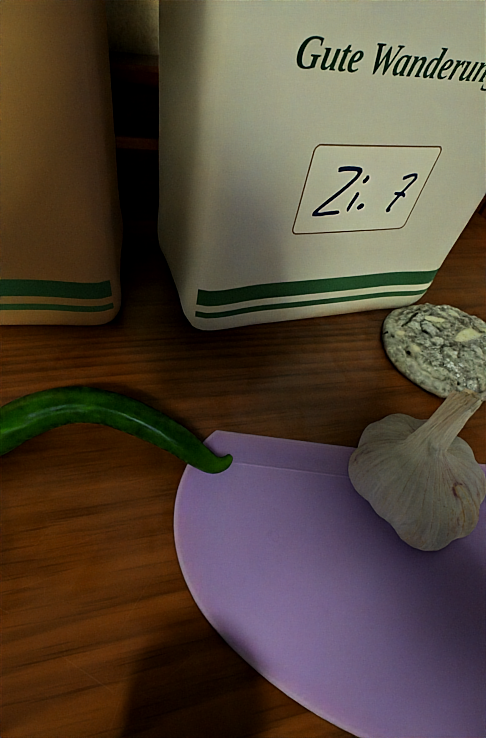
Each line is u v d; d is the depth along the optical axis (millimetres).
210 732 138
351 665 154
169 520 184
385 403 247
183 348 256
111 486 191
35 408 182
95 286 234
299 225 228
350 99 184
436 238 267
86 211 200
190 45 185
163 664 149
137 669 147
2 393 216
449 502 162
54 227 205
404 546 188
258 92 168
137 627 155
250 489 196
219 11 148
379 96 187
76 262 221
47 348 241
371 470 176
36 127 171
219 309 253
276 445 216
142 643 152
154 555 173
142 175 344
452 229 264
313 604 167
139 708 140
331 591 171
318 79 174
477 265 373
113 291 244
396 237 258
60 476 190
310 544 183
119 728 136
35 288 231
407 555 185
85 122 173
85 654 148
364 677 152
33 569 163
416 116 200
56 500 183
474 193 247
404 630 165
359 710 146
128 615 157
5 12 143
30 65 155
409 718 146
